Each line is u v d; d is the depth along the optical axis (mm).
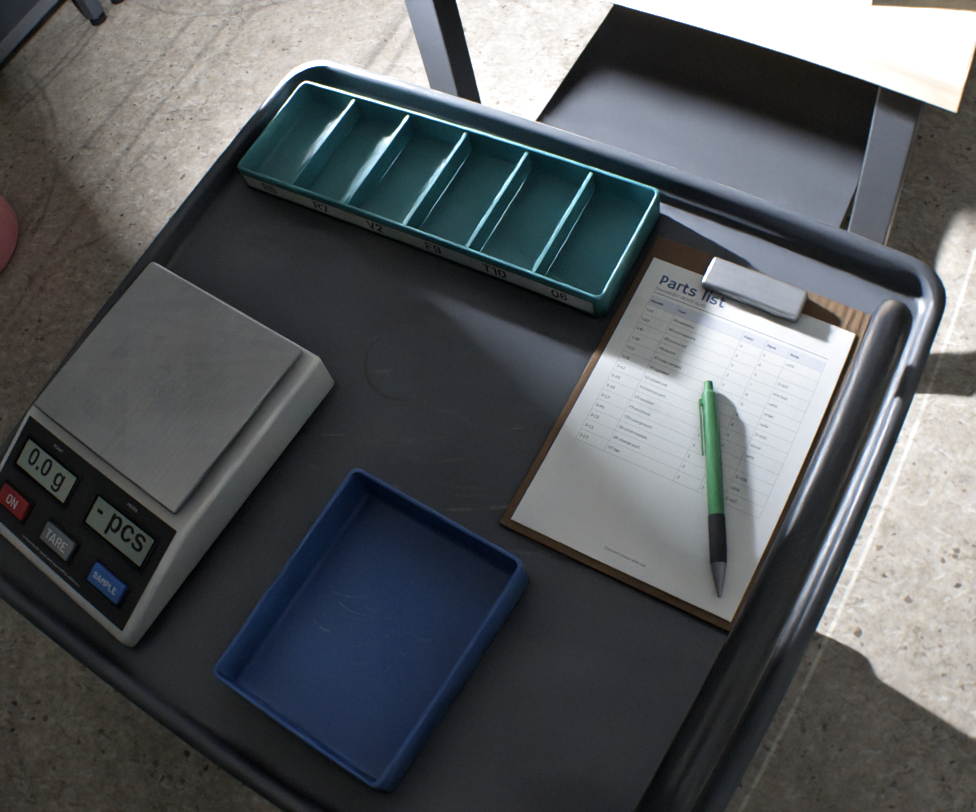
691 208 692
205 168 2024
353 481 620
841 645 1308
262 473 655
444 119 781
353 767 547
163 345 673
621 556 584
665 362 637
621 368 642
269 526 650
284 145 807
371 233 746
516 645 577
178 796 1420
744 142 1490
